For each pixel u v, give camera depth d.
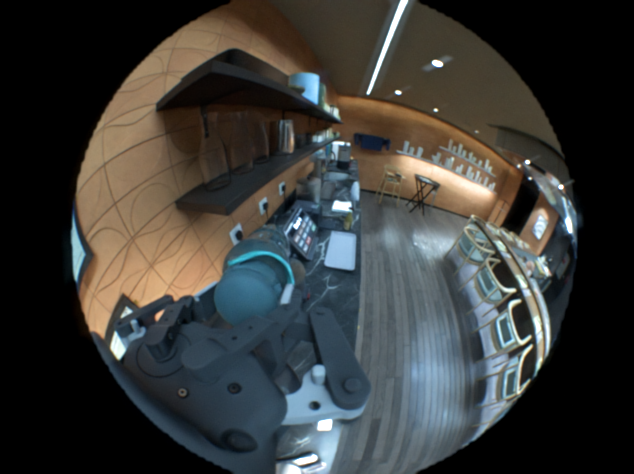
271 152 0.655
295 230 0.760
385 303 1.559
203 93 0.173
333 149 2.667
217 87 0.172
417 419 0.483
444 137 2.462
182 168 0.293
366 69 1.042
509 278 1.107
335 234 1.009
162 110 0.136
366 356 1.104
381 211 3.169
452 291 1.621
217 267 0.542
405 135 2.769
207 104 0.251
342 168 2.245
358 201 1.425
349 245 0.937
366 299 1.604
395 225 2.793
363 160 3.421
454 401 0.488
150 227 0.223
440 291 1.642
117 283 0.107
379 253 2.183
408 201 3.792
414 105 2.011
